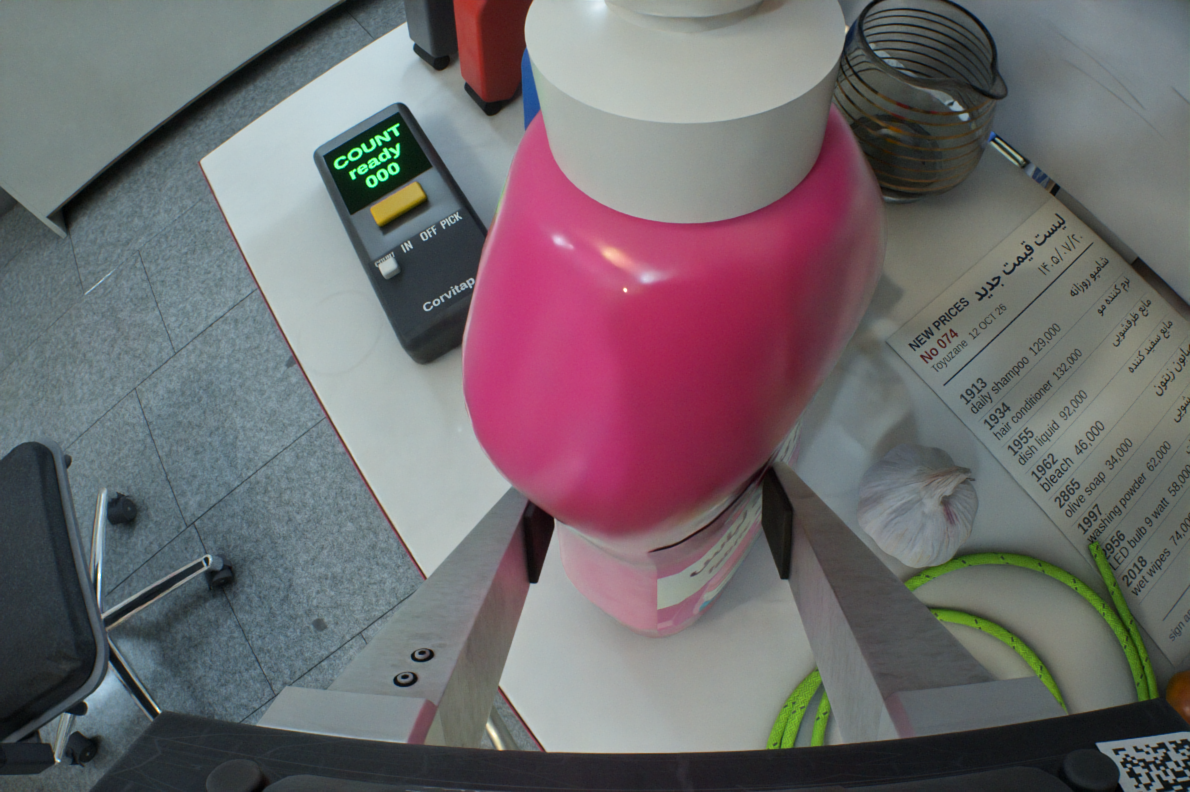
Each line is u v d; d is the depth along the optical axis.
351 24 1.864
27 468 0.892
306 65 1.811
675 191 0.074
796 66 0.066
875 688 0.091
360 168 0.370
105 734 1.126
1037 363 0.314
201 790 0.057
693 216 0.078
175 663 1.177
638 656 0.283
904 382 0.319
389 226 0.351
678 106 0.065
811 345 0.095
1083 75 0.290
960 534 0.259
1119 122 0.288
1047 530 0.284
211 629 1.200
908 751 0.063
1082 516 0.283
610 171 0.075
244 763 0.060
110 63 1.441
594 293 0.086
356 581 1.216
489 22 0.351
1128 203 0.313
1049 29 0.289
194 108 1.812
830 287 0.092
